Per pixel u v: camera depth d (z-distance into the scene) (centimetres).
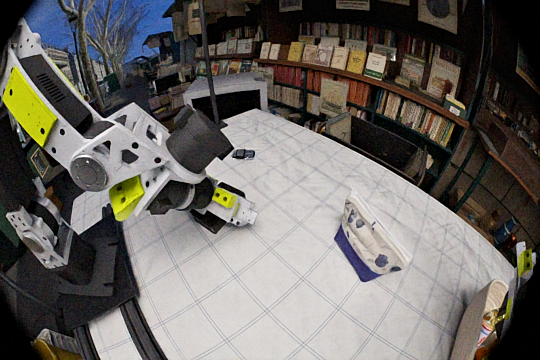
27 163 8.7
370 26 119.4
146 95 503.2
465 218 59.1
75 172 10.0
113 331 15.0
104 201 39.0
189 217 35.9
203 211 28.1
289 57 137.4
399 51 103.9
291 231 32.9
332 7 125.3
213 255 29.5
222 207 27.3
